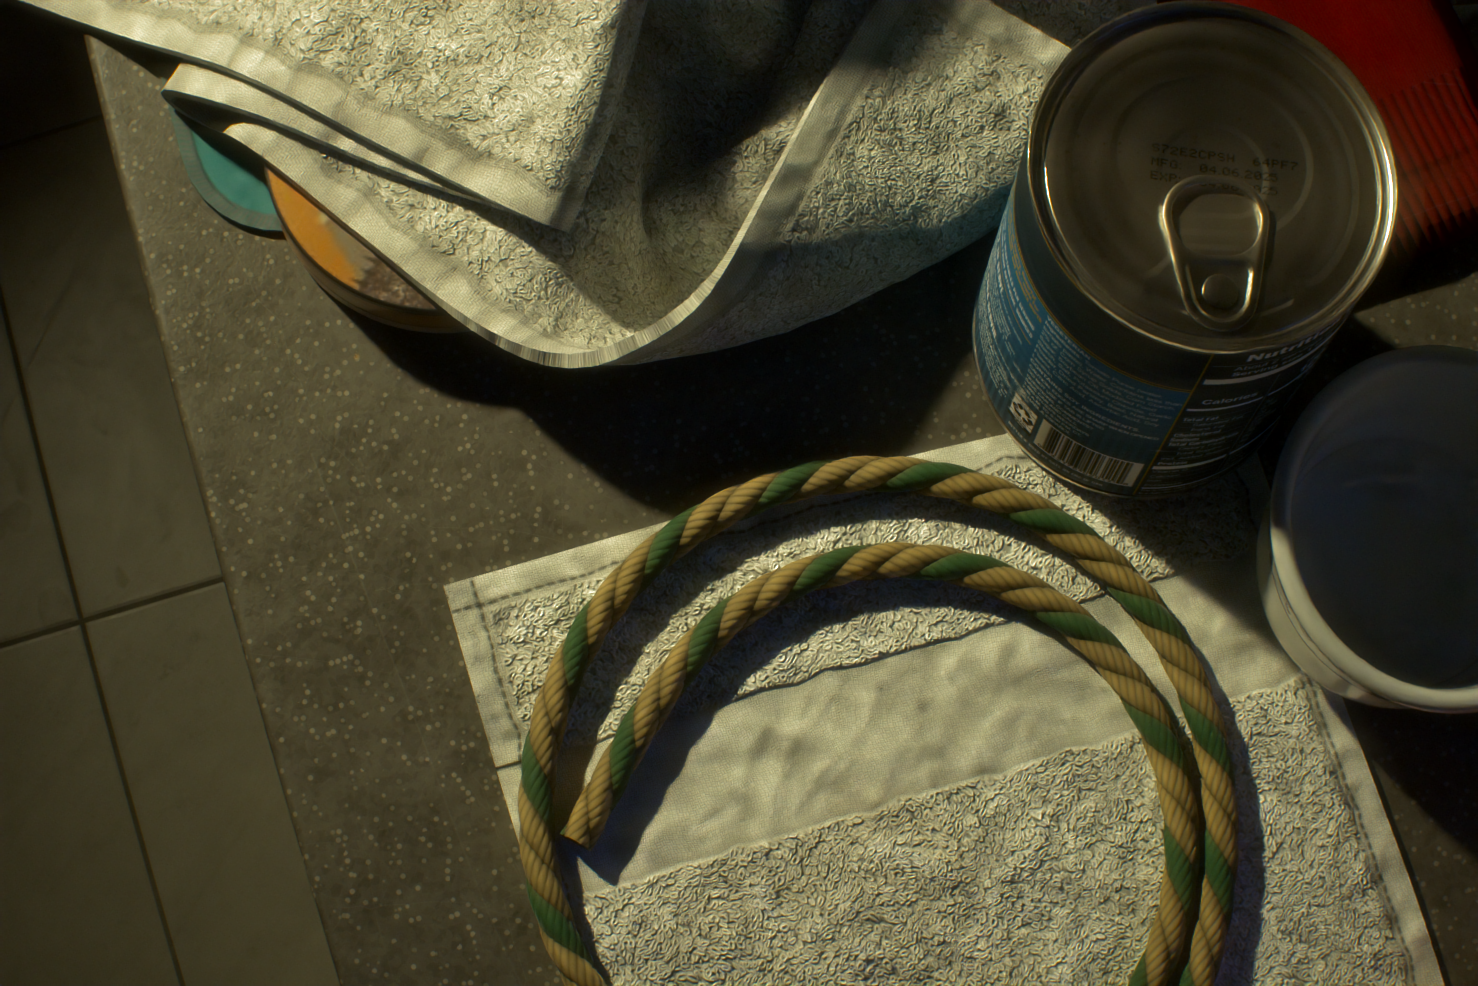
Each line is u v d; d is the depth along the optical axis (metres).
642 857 0.700
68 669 1.619
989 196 0.726
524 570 0.715
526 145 0.703
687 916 0.697
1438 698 0.648
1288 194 0.632
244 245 0.736
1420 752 0.718
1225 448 0.693
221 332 0.730
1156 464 0.696
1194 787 0.709
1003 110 0.724
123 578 1.633
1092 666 0.716
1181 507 0.726
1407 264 0.749
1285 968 0.699
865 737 0.709
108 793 1.603
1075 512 0.725
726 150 0.742
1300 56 0.642
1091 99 0.637
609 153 0.717
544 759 0.695
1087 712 0.713
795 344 0.736
